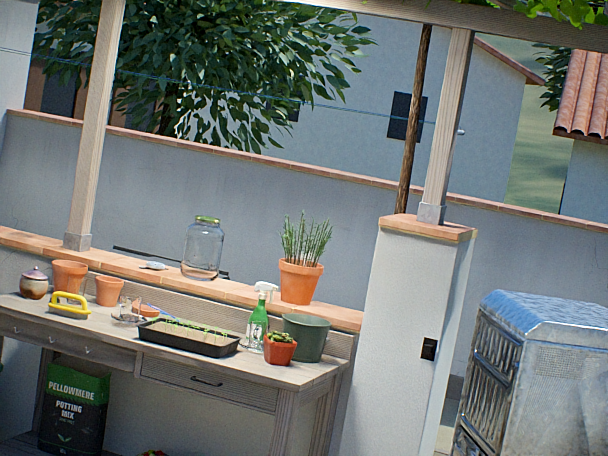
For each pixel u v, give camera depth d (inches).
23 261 200.42
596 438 220.25
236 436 189.39
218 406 190.08
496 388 227.55
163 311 187.86
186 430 192.25
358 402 181.02
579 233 298.14
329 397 180.83
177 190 333.98
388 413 179.56
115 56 197.59
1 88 345.70
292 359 175.06
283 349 170.27
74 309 176.73
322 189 319.90
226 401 167.59
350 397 181.39
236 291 189.29
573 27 169.35
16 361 202.20
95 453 188.28
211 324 188.17
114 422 196.57
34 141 348.41
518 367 217.97
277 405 164.86
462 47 176.11
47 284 185.68
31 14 351.69
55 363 191.24
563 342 217.01
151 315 186.78
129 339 170.94
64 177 345.76
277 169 323.76
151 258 219.39
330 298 321.11
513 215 303.42
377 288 178.90
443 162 178.20
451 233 173.84
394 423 179.35
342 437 182.23
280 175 323.59
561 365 217.03
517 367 218.10
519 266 303.74
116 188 340.31
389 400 179.38
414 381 177.91
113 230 341.47
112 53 196.50
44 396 188.93
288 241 185.28
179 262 220.29
